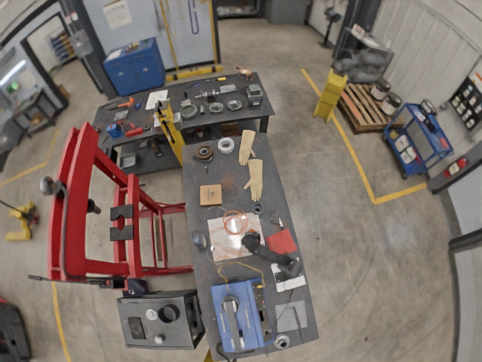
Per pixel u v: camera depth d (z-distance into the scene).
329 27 3.541
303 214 2.302
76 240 0.731
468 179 1.639
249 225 1.372
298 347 1.645
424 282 1.805
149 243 2.156
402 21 1.816
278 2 3.976
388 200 2.353
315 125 2.879
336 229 2.214
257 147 1.643
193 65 3.223
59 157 2.726
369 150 2.702
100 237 2.161
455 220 1.942
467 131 1.460
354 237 2.163
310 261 2.069
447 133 1.878
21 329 1.135
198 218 1.395
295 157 2.631
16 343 0.843
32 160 2.743
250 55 3.749
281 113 2.973
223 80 2.029
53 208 0.708
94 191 2.435
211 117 1.790
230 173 1.543
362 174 2.525
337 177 2.505
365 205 2.332
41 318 1.508
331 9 3.234
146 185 2.471
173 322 1.032
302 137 2.775
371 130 2.768
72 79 3.938
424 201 2.326
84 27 1.887
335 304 1.840
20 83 2.047
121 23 2.228
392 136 2.570
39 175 2.576
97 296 1.830
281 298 1.160
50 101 2.846
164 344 1.020
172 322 1.019
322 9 3.824
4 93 1.900
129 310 1.112
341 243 2.140
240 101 1.879
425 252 1.991
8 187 2.472
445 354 1.102
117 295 1.865
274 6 4.100
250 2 4.756
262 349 1.008
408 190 2.412
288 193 2.416
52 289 1.768
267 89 3.224
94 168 2.598
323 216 2.286
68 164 0.872
